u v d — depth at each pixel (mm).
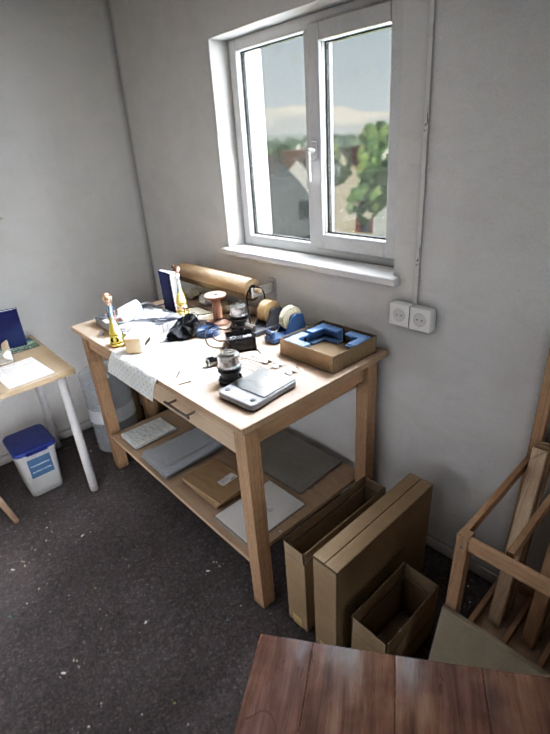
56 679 1578
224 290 2261
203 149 2256
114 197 2774
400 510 1606
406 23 1343
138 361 1857
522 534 1198
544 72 1135
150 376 1742
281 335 1960
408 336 1736
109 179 2722
